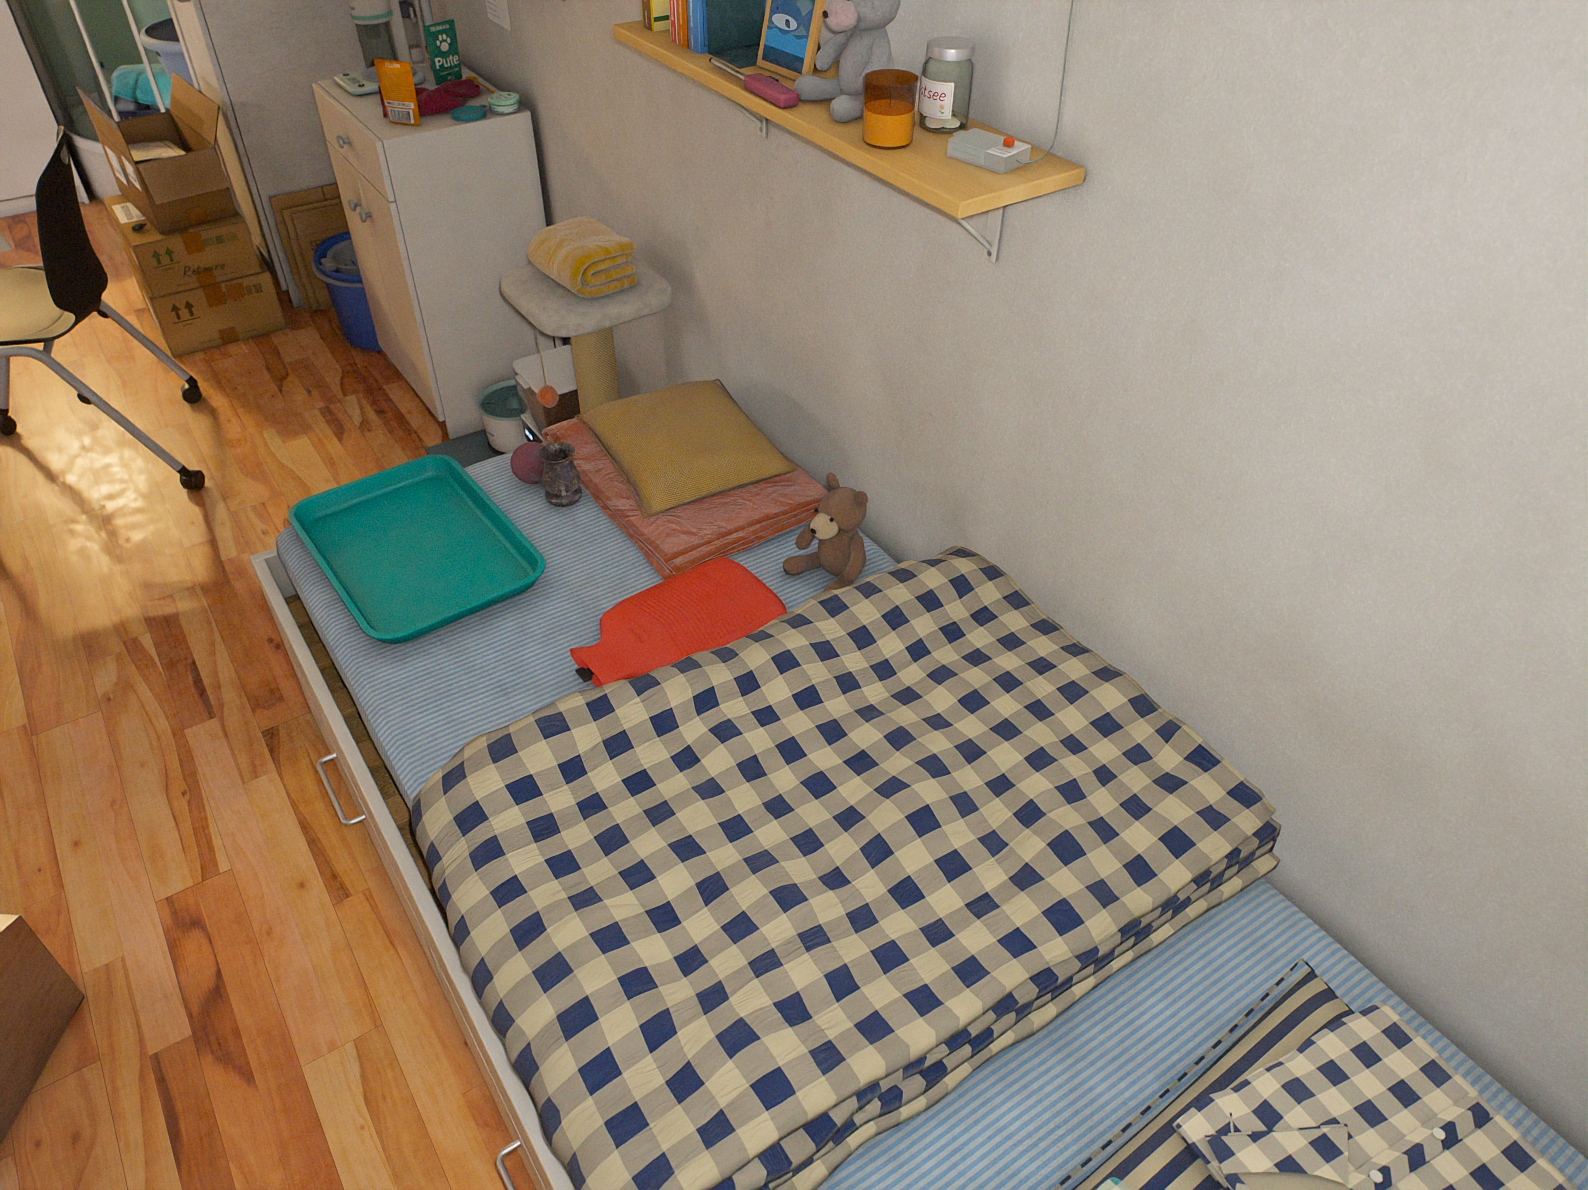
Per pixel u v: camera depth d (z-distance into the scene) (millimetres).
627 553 1910
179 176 3119
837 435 2062
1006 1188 1144
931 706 1483
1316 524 1255
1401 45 995
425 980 1848
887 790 1361
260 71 3195
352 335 3400
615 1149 1063
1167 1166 1056
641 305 2251
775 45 1588
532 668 1704
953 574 1647
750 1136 1045
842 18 1405
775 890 1252
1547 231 952
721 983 1171
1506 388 1028
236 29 3106
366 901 1960
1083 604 1647
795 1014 1143
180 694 2331
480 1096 1704
